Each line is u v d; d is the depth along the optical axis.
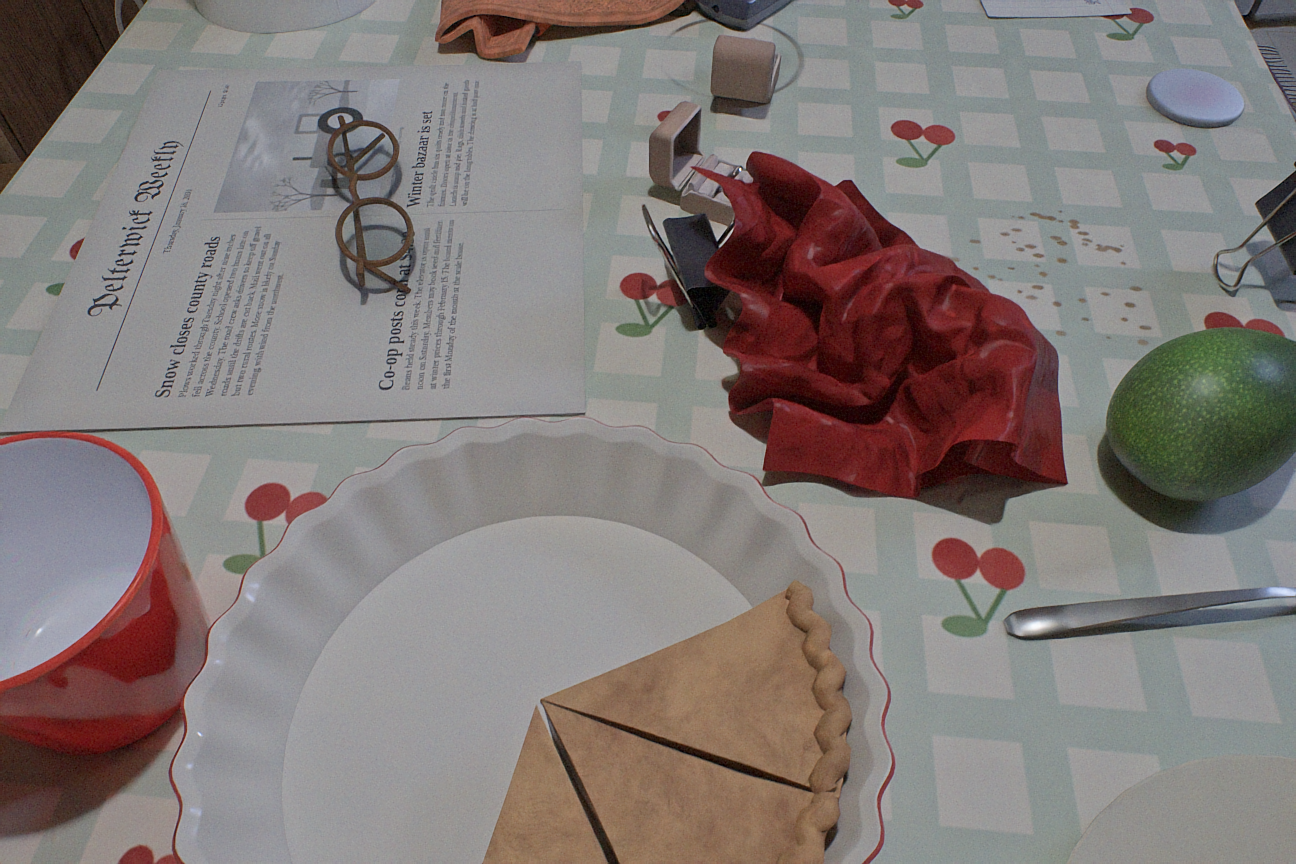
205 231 0.528
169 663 0.343
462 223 0.533
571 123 0.586
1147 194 0.552
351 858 0.330
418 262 0.514
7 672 0.365
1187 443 0.384
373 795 0.343
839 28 0.655
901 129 0.588
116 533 0.376
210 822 0.306
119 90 0.610
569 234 0.527
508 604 0.388
